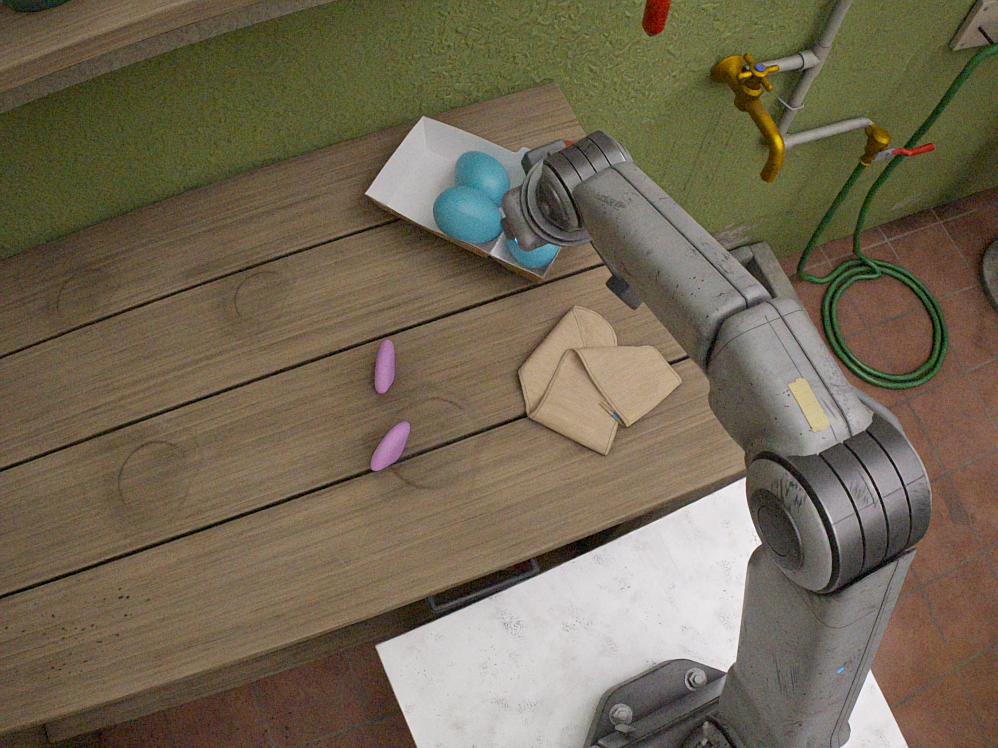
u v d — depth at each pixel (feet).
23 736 3.713
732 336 1.067
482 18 2.709
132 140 2.583
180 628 2.265
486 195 2.707
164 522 2.392
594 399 2.567
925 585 5.100
